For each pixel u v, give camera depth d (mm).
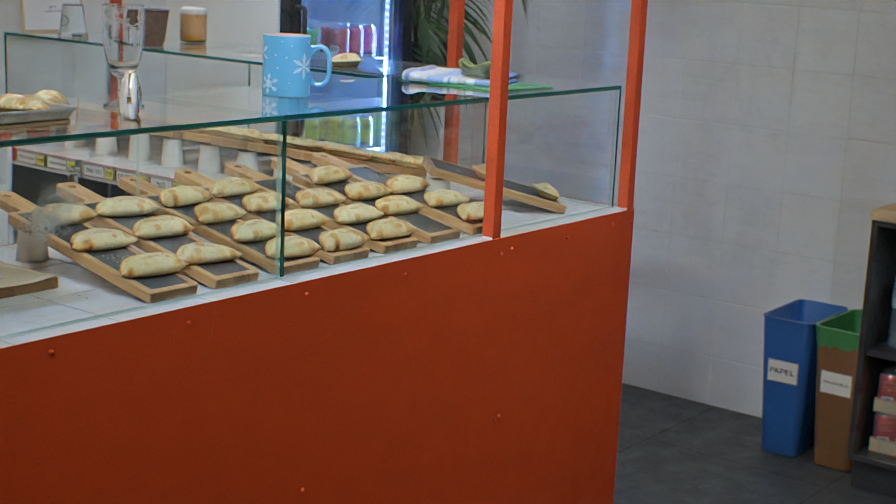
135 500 2391
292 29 4480
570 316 3396
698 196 4858
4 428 2157
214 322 2470
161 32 4024
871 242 4033
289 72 2855
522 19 5203
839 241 4568
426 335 2958
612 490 3698
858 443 4176
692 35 4790
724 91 4746
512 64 5257
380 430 2887
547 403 3377
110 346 2295
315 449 2736
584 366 3485
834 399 4313
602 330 3526
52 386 2216
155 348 2372
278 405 2633
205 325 2454
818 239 4611
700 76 4792
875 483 4177
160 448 2417
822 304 4602
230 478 2563
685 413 4832
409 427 2962
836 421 4322
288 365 2637
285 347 2623
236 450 2564
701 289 4899
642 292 5045
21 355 2160
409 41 4941
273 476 2654
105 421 2311
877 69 4417
